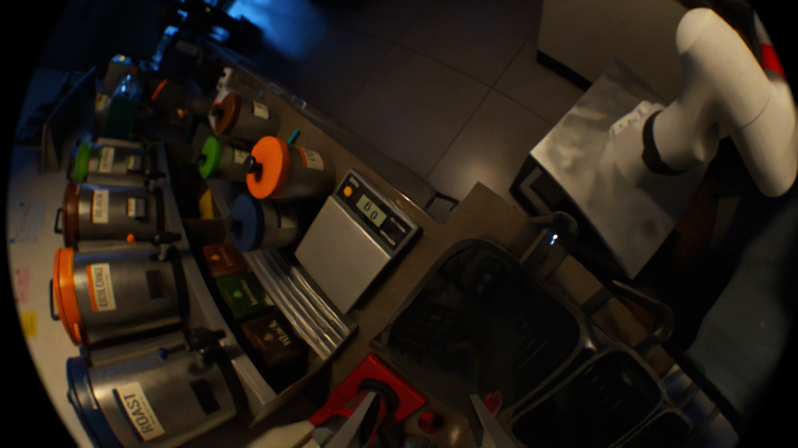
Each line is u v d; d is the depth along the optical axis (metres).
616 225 0.380
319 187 0.446
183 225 0.496
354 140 0.849
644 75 0.570
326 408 0.395
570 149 0.418
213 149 0.444
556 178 0.431
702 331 0.200
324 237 0.447
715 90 0.075
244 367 0.327
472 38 1.245
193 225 0.530
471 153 1.267
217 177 0.486
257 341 0.426
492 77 1.212
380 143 1.469
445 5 1.302
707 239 0.675
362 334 0.464
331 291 0.442
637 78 0.336
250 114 0.465
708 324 0.188
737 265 0.163
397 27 1.436
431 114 1.349
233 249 0.629
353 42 1.573
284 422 0.428
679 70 0.377
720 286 0.580
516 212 0.361
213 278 0.502
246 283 0.550
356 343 0.470
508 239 0.365
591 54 0.744
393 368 0.438
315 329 0.507
